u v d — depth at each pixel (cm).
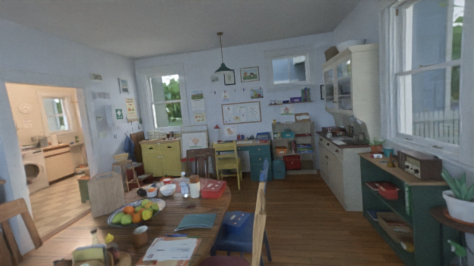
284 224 247.4
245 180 398.5
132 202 161.3
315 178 377.6
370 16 256.7
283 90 418.1
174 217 145.4
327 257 192.6
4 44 243.3
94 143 342.3
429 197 157.2
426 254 161.9
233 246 158.2
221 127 448.3
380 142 250.9
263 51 414.1
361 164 242.6
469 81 140.4
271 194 329.0
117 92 405.4
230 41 392.7
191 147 416.8
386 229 205.3
